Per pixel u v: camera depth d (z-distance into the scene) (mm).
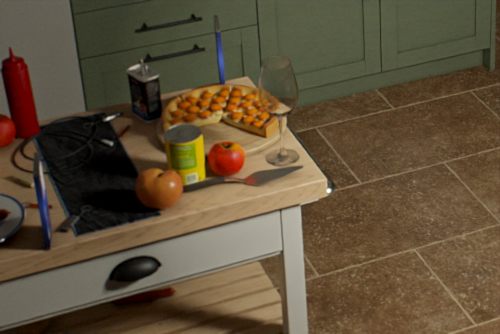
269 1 4420
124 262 2580
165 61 4347
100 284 2579
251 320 2948
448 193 4250
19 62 2745
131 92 2885
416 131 4594
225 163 2664
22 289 2502
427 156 4449
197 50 4326
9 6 3992
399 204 4191
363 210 4158
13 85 2749
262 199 2642
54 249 2471
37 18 4050
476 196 4241
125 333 2903
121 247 2538
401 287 3812
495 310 3724
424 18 4754
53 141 2807
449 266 3904
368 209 4163
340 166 4386
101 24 4176
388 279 3844
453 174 4351
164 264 2628
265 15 4436
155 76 2845
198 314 2964
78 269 2540
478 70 5001
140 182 2551
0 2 3973
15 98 2765
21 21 4030
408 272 3875
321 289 3798
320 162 4406
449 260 3930
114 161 2739
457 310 3722
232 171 2678
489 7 4858
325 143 4515
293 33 4527
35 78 4133
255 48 4475
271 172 2695
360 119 4662
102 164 2728
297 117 4669
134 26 4232
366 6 4607
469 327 3659
